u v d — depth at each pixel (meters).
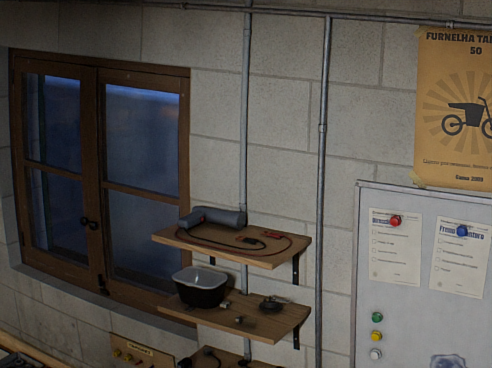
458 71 1.714
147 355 2.047
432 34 1.719
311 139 1.824
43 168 2.181
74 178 2.142
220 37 1.860
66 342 2.170
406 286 1.788
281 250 1.713
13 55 2.173
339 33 1.776
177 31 1.893
